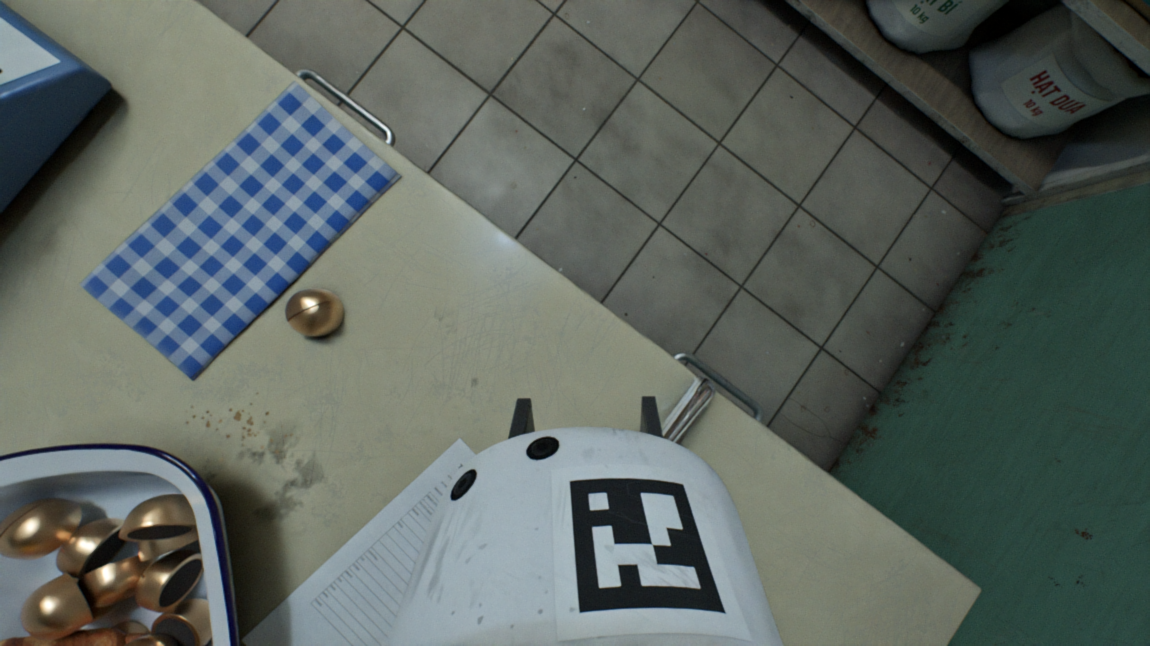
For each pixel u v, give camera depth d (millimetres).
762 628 70
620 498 80
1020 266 1098
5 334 334
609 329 371
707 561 74
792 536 379
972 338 1083
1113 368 782
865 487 1073
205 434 344
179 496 296
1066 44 953
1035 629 653
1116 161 1046
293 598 345
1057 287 976
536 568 69
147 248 342
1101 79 924
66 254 339
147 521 277
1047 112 1052
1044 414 831
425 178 362
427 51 1158
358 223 357
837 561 381
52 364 336
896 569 385
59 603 281
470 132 1161
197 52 351
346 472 351
